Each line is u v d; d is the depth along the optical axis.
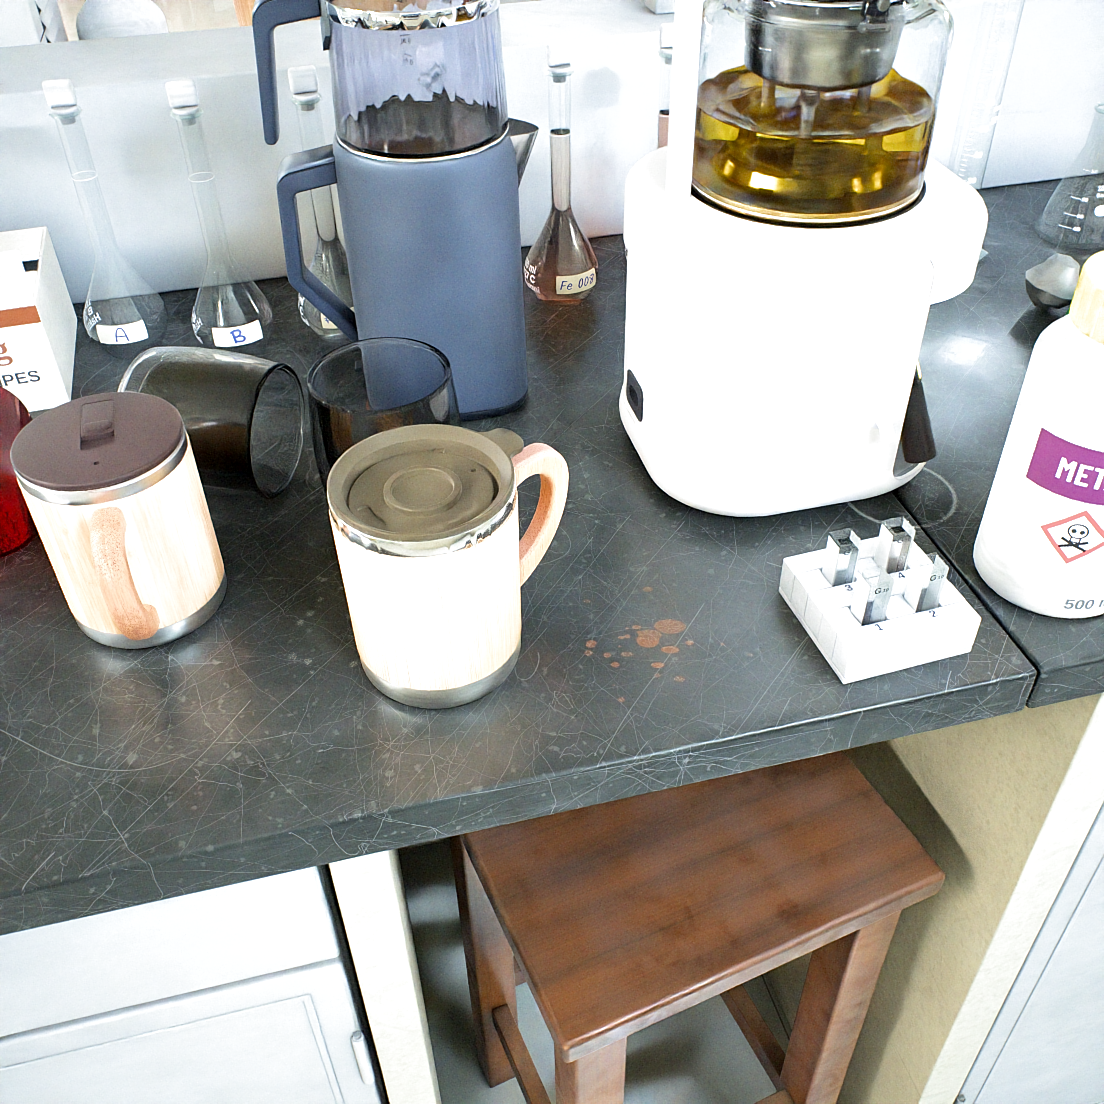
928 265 0.546
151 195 0.822
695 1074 1.248
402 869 1.460
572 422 0.722
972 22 0.896
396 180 0.618
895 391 0.592
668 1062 1.259
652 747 0.514
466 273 0.657
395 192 0.622
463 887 0.993
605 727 0.524
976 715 0.556
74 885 0.468
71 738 0.524
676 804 0.829
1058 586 0.559
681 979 0.722
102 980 0.572
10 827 0.486
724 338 0.557
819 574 0.568
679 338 0.575
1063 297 0.800
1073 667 0.551
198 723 0.530
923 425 0.610
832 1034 0.919
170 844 0.478
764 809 0.824
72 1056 0.606
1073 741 0.664
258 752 0.516
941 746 0.823
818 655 0.557
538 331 0.815
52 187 0.802
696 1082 1.242
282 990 0.619
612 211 0.922
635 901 0.767
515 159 0.656
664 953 0.737
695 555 0.618
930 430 0.614
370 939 0.602
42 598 0.600
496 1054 1.195
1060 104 0.963
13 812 0.492
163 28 1.023
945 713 0.548
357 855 0.503
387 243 0.643
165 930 0.558
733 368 0.565
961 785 0.804
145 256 0.850
